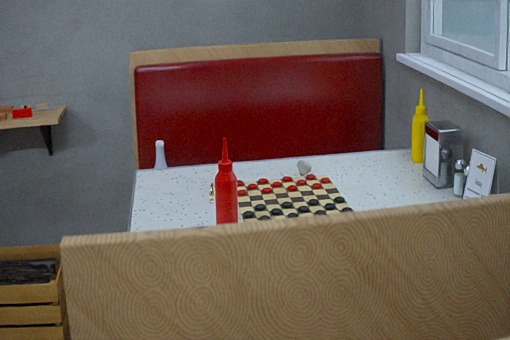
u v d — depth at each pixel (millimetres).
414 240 902
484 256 932
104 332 853
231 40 2880
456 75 1971
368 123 2654
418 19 2382
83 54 2777
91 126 2855
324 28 2940
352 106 2625
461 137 1818
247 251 861
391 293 915
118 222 2976
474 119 1850
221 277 863
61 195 2900
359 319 915
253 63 2518
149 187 1934
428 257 913
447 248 916
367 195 1823
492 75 1841
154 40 2820
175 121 2514
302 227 867
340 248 884
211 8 2833
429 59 2266
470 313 951
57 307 2547
